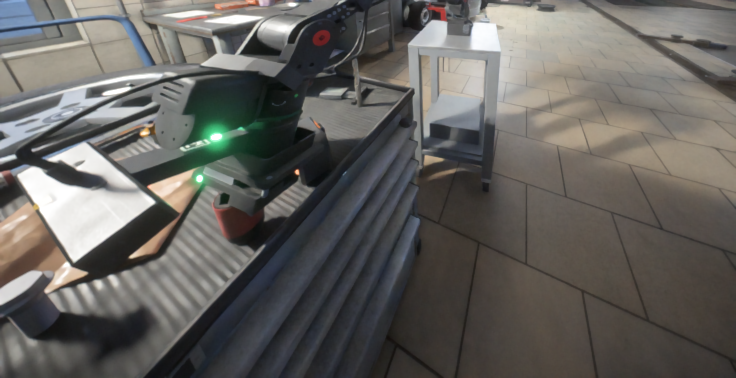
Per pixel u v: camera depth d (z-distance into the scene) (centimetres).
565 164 103.5
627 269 67.6
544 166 102.5
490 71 76.7
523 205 85.9
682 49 243.5
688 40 256.8
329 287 26.3
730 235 75.9
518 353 53.1
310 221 26.2
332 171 29.2
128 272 20.5
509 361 52.0
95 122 55.7
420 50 80.9
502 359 52.3
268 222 24.5
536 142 116.5
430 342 54.7
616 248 72.6
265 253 21.0
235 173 20.2
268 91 22.6
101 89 71.2
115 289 19.4
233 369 17.7
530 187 92.8
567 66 204.3
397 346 54.2
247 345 18.9
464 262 69.4
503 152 110.4
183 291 19.3
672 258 70.0
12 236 21.5
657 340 54.7
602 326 56.9
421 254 71.4
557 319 58.1
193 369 16.9
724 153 108.9
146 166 15.7
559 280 65.3
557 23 357.7
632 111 140.7
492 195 89.7
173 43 127.7
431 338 55.3
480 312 59.4
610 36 290.0
